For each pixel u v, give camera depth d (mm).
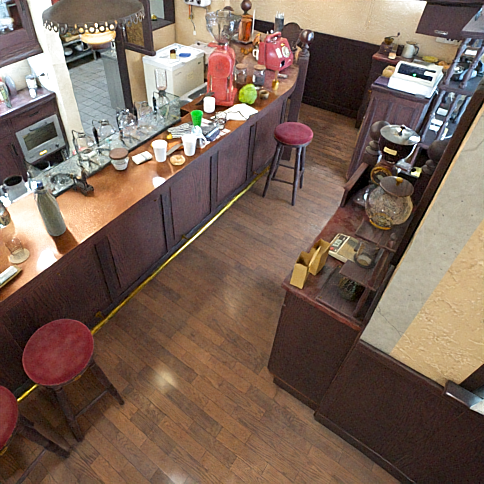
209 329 2563
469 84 2661
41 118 3199
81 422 2141
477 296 1080
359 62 4268
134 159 2255
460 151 932
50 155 3751
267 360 2398
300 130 3149
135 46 3827
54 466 1979
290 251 3072
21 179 2274
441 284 1135
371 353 1490
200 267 2961
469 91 2577
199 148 2371
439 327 1229
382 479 1918
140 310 2683
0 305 1547
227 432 2093
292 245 3120
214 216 3078
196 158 2292
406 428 1638
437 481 1712
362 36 4098
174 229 2873
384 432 1765
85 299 2346
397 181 1187
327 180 3762
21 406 2207
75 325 1834
